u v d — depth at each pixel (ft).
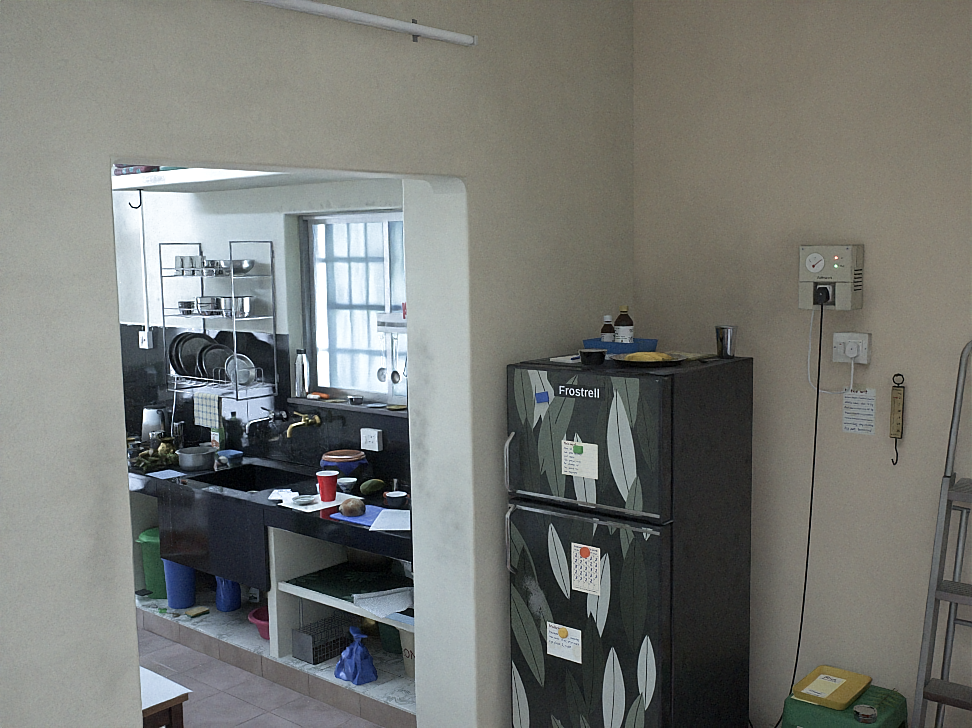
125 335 19.705
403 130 9.272
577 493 9.847
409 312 10.628
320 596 13.796
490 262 10.299
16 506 6.791
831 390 10.895
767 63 11.000
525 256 10.719
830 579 11.105
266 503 14.236
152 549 16.853
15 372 6.733
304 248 16.609
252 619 15.068
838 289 10.407
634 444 9.378
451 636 10.692
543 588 10.230
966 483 9.899
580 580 9.923
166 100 7.447
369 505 13.988
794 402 11.172
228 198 17.247
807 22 10.680
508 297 10.548
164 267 18.658
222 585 16.337
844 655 11.085
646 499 9.353
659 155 11.942
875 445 10.652
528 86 10.587
